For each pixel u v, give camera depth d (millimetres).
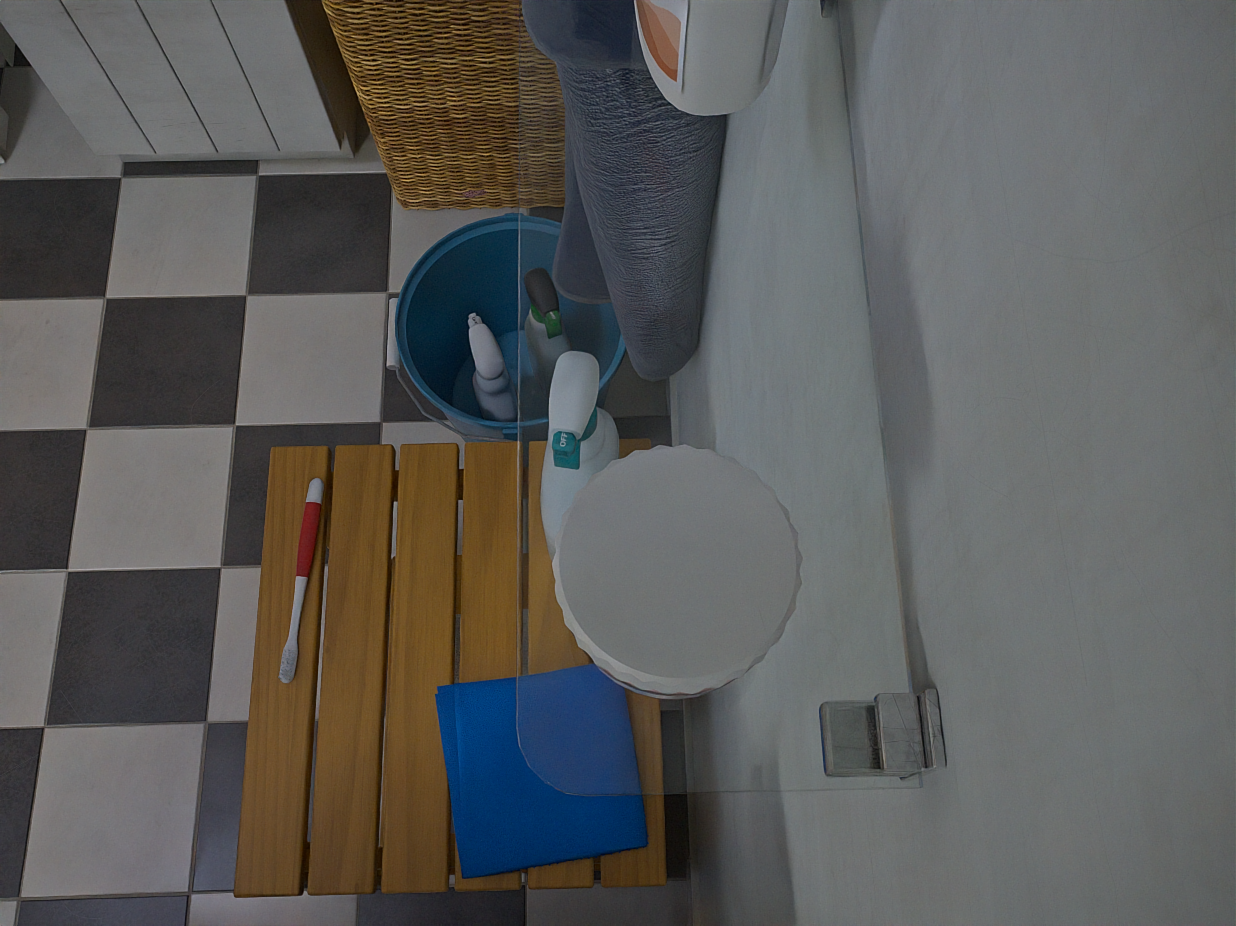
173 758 1473
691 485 317
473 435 1474
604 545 312
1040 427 252
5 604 1541
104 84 1534
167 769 1469
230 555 1562
